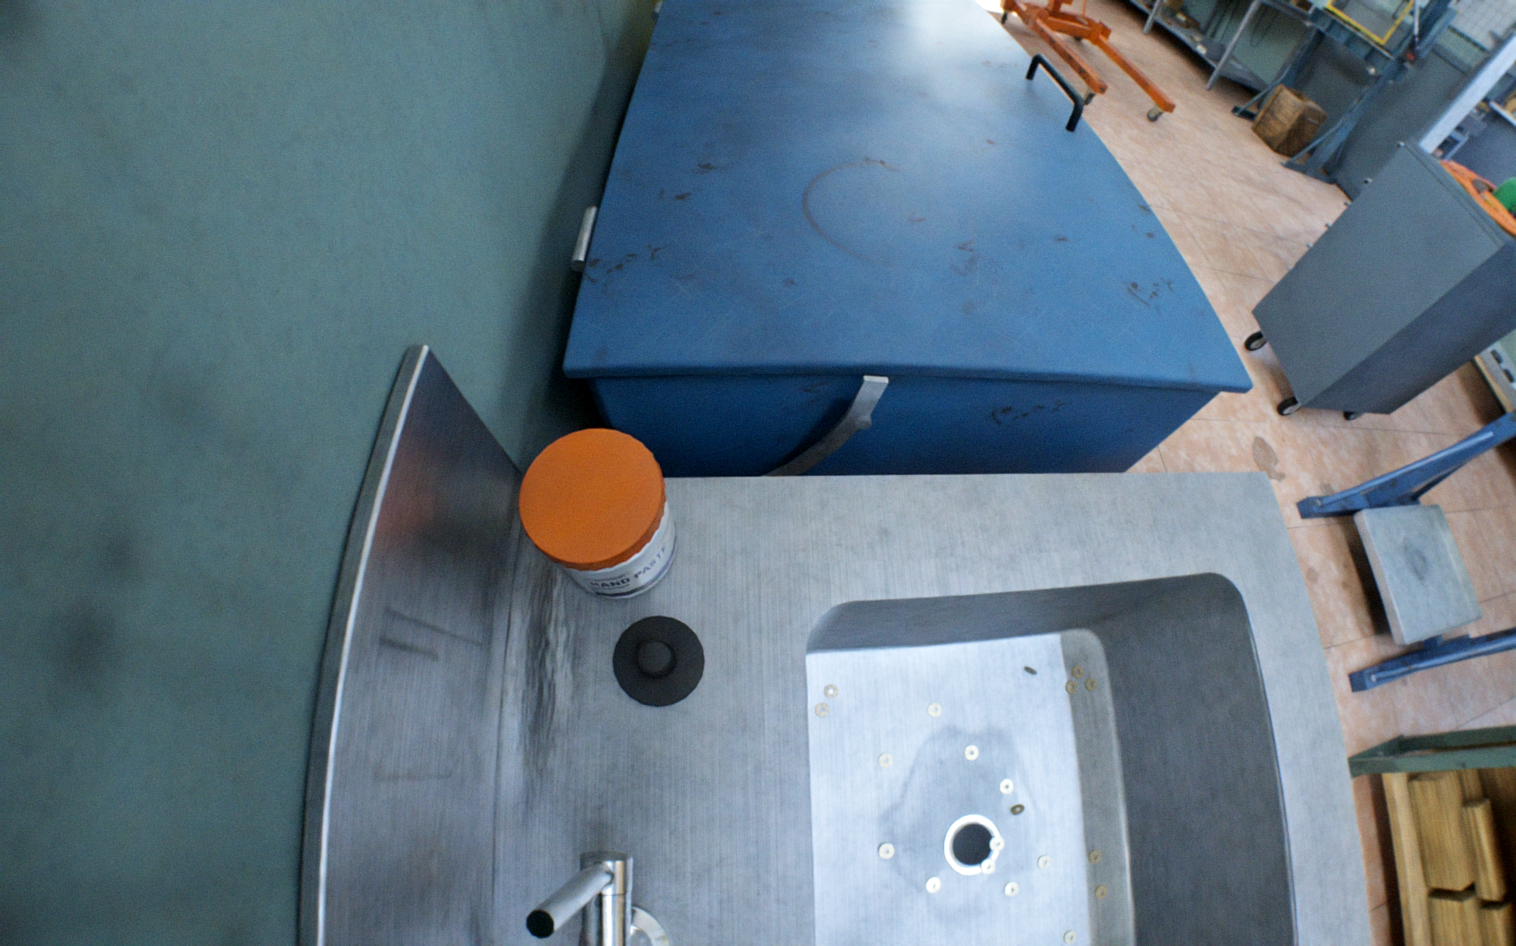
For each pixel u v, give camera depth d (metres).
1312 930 0.227
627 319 0.357
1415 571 1.086
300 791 0.153
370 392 0.219
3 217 0.058
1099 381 0.355
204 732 0.116
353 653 0.181
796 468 0.451
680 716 0.318
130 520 0.100
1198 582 0.380
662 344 0.348
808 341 0.350
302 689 0.165
